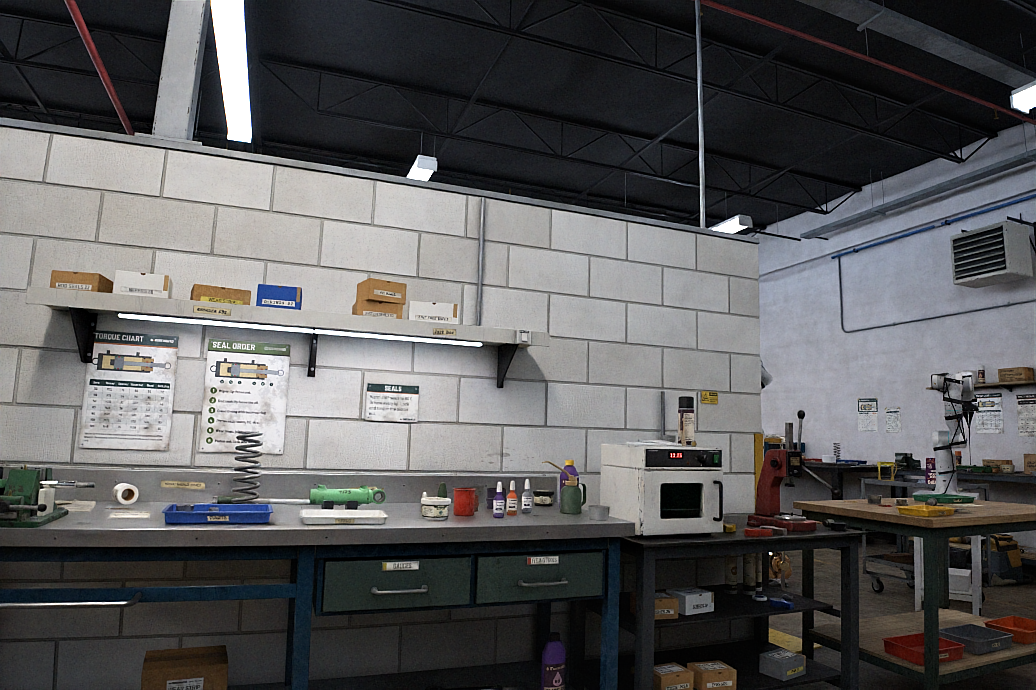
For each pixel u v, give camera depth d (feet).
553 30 17.132
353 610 5.997
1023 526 9.106
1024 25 15.664
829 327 28.387
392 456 8.424
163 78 7.929
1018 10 15.098
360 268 8.546
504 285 9.260
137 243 7.601
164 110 7.896
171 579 7.349
